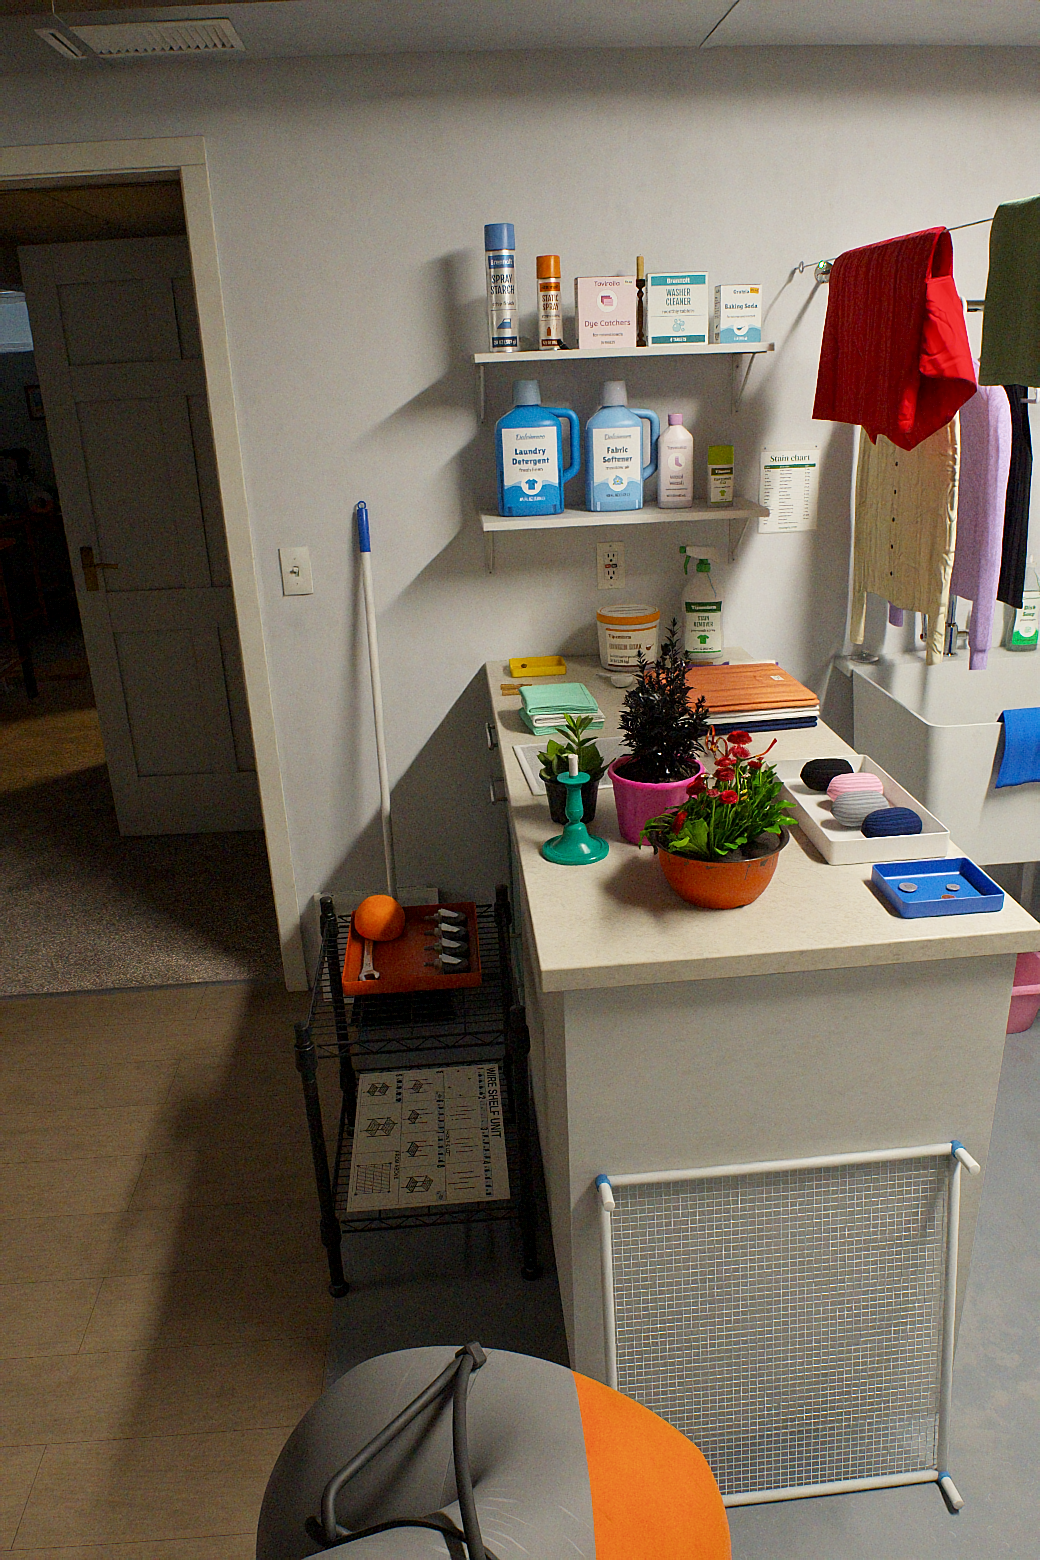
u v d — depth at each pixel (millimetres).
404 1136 2180
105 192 4707
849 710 2872
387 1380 554
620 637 2552
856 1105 1490
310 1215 2212
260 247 2378
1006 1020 1460
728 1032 1431
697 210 2419
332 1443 529
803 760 1885
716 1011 1418
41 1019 2934
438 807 2878
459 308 2455
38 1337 1939
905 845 1578
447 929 2116
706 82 2329
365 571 2604
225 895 3596
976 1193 1565
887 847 1576
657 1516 481
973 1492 1596
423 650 2727
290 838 2876
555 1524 444
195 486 3632
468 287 2441
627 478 2460
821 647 2804
